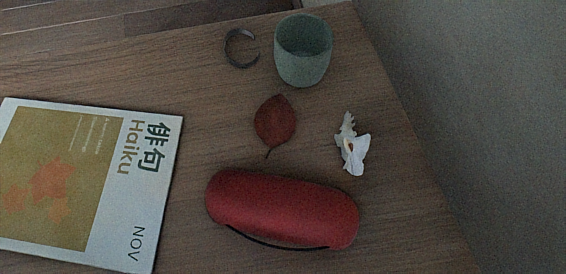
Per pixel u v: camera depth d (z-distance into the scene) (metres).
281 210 0.465
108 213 0.516
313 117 0.569
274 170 0.532
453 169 0.584
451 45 0.539
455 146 0.569
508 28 0.434
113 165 0.553
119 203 0.522
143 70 0.646
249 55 0.641
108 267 0.480
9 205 0.536
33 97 0.639
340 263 0.463
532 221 0.446
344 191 0.507
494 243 0.519
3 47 1.389
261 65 0.627
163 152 0.555
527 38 0.410
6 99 0.634
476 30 0.485
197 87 0.617
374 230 0.478
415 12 0.616
